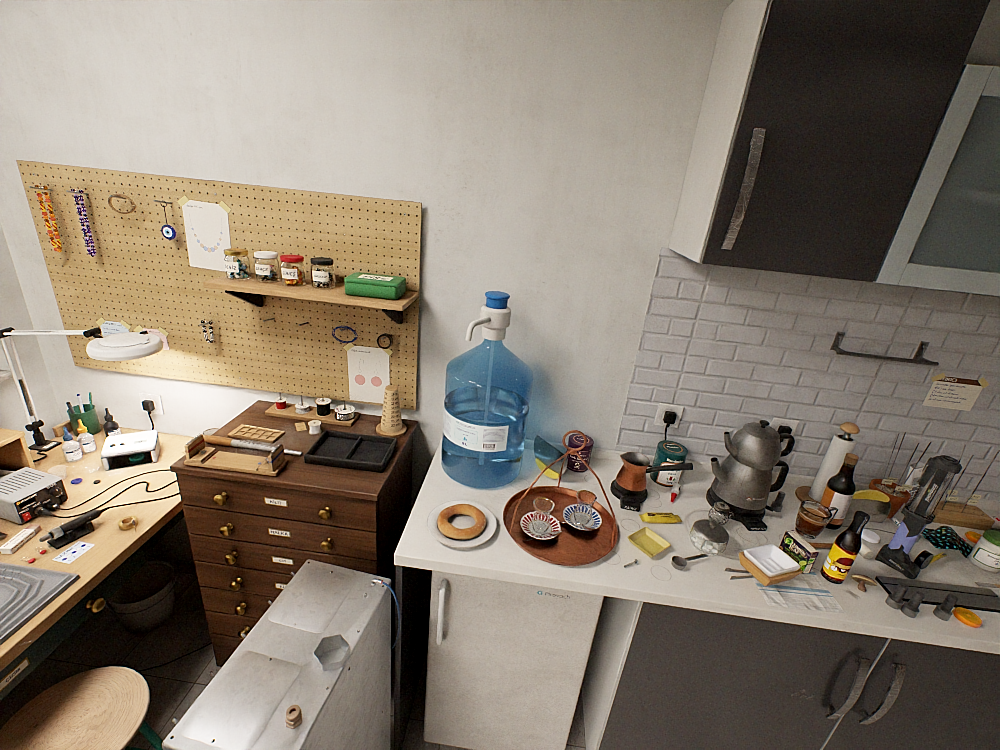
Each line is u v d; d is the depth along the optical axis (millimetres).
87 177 1460
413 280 1486
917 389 1483
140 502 1456
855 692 1158
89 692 1205
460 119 1318
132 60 1341
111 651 1774
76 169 1454
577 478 1547
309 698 899
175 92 1363
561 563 1175
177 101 1371
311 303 1550
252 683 914
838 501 1380
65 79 1378
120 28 1312
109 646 1791
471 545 1194
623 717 1336
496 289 1496
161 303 1603
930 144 975
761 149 976
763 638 1169
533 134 1315
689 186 1263
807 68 939
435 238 1452
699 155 1212
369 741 1226
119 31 1315
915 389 1484
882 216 1028
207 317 1607
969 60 1158
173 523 1527
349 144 1371
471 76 1275
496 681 1404
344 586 1145
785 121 977
